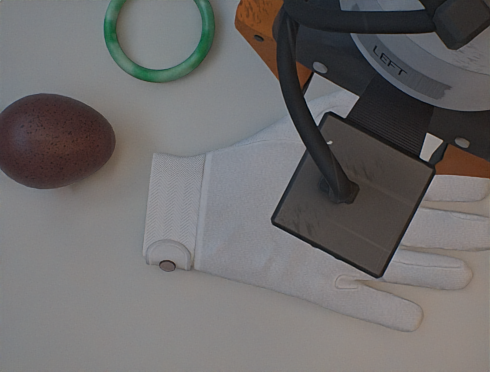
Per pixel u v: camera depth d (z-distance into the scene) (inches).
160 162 24.34
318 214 12.70
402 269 24.25
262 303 24.73
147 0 24.98
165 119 24.88
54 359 24.65
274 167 24.15
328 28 9.75
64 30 24.94
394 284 24.76
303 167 12.70
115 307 24.71
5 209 24.78
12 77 24.90
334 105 24.37
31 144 22.50
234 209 24.13
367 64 13.50
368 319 24.38
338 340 24.70
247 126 24.88
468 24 8.67
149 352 24.67
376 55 11.37
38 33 24.94
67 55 24.92
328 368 24.68
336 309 24.36
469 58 10.07
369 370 24.68
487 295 24.76
